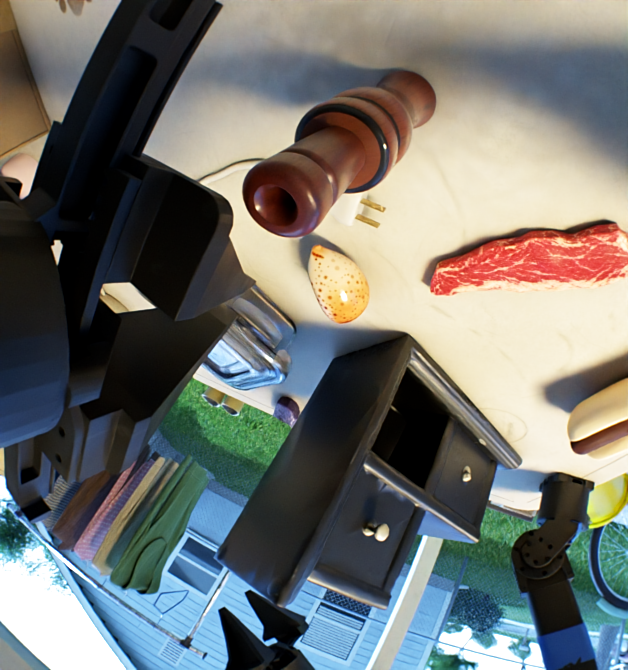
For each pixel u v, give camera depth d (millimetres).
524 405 309
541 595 281
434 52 142
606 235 160
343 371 344
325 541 212
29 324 51
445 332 288
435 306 272
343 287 250
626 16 89
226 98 208
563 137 144
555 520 324
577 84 122
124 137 62
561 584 279
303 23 153
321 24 151
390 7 132
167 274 76
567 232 180
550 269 192
